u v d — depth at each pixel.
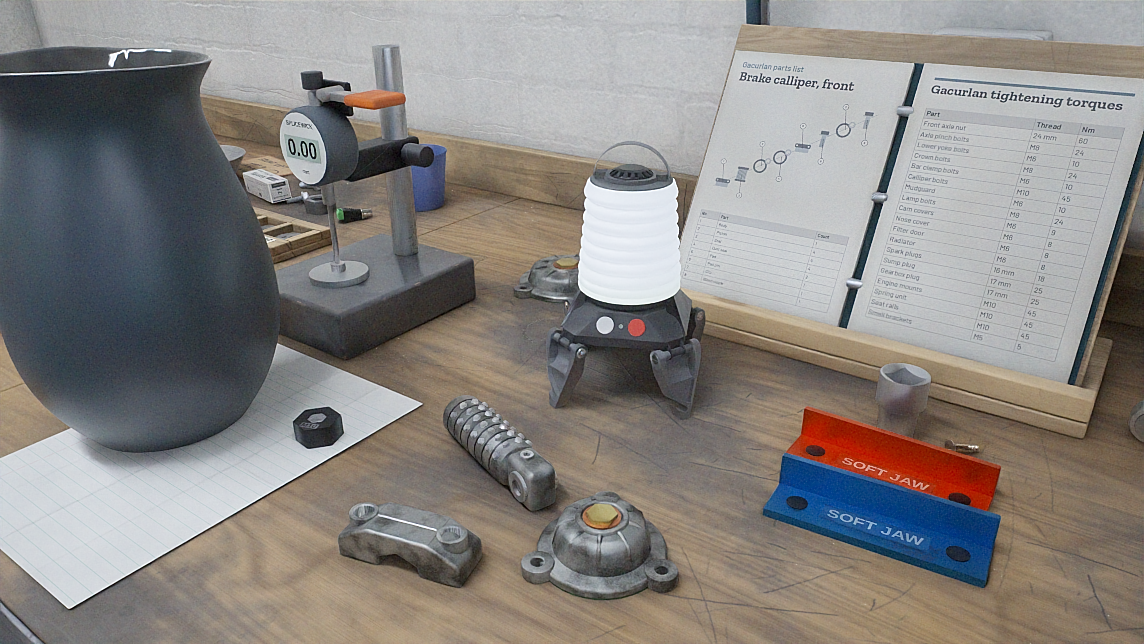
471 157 1.050
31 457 0.518
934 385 0.573
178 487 0.488
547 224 0.932
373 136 1.146
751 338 0.647
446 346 0.657
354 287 0.665
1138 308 0.672
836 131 0.654
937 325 0.595
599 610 0.399
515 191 1.026
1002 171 0.586
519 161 1.006
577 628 0.389
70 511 0.469
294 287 0.666
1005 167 0.585
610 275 0.539
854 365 0.603
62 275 0.439
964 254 0.592
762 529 0.452
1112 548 0.436
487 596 0.408
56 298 0.442
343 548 0.432
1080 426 0.525
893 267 0.616
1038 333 0.561
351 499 0.479
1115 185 0.549
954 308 0.591
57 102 0.421
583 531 0.416
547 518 0.462
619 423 0.551
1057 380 0.552
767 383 0.599
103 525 0.457
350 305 0.632
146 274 0.450
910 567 0.424
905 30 0.721
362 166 0.658
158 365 0.465
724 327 0.658
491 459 0.481
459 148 1.057
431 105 1.087
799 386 0.594
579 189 0.967
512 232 0.908
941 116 0.612
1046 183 0.570
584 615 0.396
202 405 0.496
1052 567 0.423
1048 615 0.394
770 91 0.687
